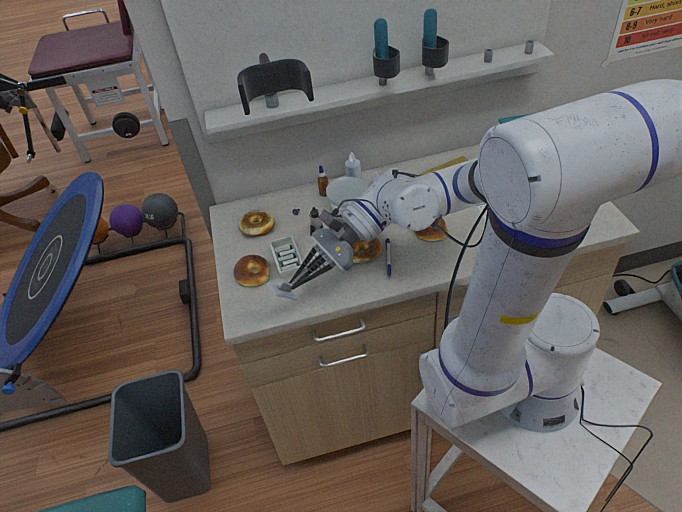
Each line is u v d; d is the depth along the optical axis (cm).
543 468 115.4
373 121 158.9
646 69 170.9
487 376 94.2
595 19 153.9
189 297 250.8
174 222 291.2
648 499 178.0
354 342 146.7
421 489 161.3
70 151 364.6
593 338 103.9
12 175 350.6
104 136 374.3
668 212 225.9
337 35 136.5
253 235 151.5
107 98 327.3
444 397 103.3
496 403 102.2
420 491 162.8
